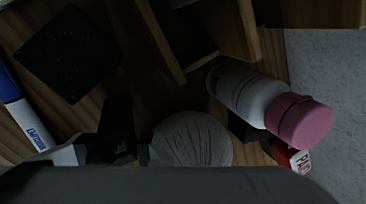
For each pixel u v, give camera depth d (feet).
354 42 0.511
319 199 0.183
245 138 0.699
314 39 0.619
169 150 0.512
